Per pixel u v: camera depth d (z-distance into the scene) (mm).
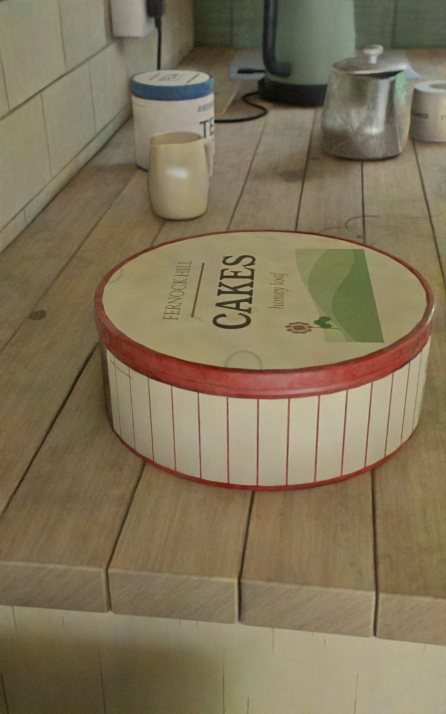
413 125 1220
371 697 495
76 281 794
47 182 985
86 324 715
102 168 1109
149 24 1259
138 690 519
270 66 1353
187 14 1811
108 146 1202
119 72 1281
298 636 479
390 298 558
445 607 441
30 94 921
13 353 672
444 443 559
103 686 521
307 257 622
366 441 518
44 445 561
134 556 467
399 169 1093
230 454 504
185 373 485
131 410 532
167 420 510
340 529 485
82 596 471
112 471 535
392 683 488
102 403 605
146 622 489
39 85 947
